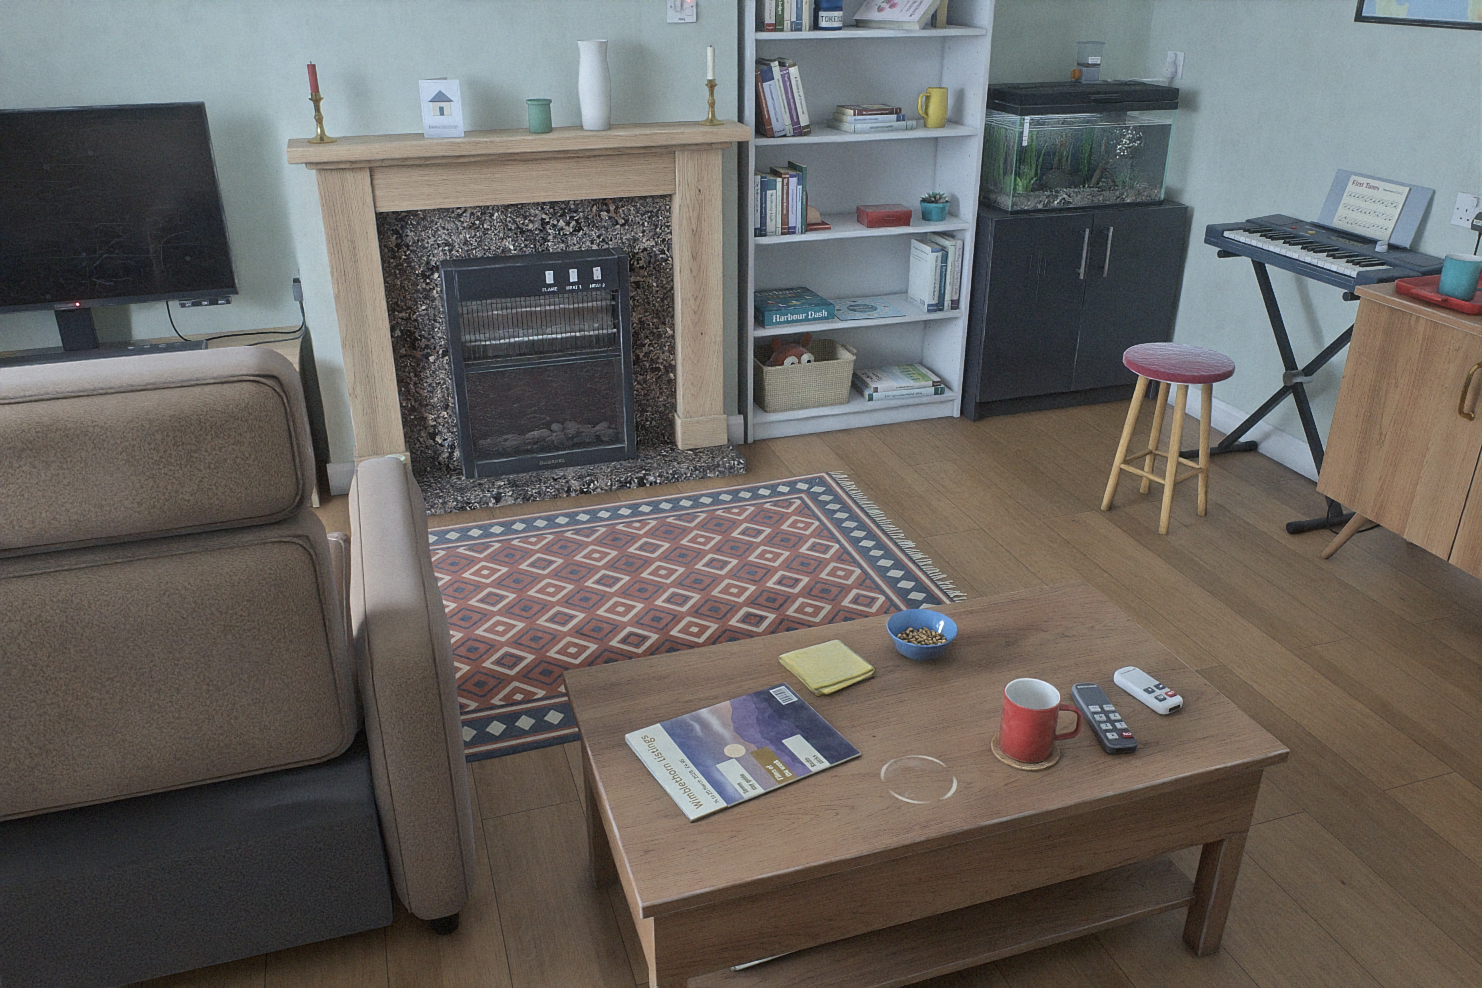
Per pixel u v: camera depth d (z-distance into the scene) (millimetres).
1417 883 2044
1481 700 2549
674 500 3475
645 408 3717
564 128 3266
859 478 3639
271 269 3504
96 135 3067
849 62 3764
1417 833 2161
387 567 1844
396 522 1992
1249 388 3863
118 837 1722
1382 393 2829
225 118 3300
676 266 3511
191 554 1523
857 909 1589
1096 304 4015
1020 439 3932
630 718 1788
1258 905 1998
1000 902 1863
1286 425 3725
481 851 2123
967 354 4048
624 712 1803
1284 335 3436
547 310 3476
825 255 4014
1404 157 3168
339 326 3245
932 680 1882
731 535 3264
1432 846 2129
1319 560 3143
